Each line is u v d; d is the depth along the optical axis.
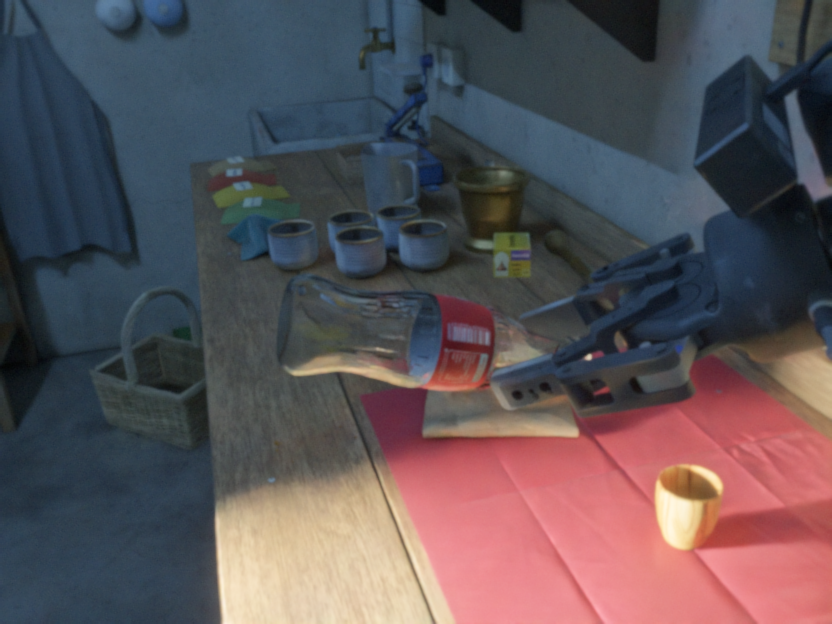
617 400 0.366
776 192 0.300
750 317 0.353
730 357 1.023
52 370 2.939
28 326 2.933
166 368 2.746
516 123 1.690
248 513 0.785
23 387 2.832
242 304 1.253
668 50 1.114
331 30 2.833
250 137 2.905
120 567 1.970
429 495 0.796
